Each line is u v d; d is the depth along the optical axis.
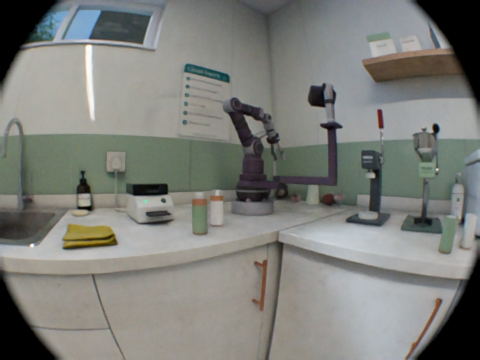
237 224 0.614
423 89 0.560
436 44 0.365
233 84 1.174
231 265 0.482
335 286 0.403
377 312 0.299
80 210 0.601
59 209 0.605
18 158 0.487
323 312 0.418
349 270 0.379
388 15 0.581
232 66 1.165
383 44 0.567
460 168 0.442
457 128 0.438
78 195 0.628
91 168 0.734
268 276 0.564
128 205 0.638
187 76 0.988
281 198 1.211
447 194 0.504
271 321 0.593
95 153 0.742
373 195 0.619
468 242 0.180
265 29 1.341
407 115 0.660
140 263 0.332
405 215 0.599
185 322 0.404
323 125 0.559
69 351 0.206
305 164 1.175
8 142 0.438
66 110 0.635
